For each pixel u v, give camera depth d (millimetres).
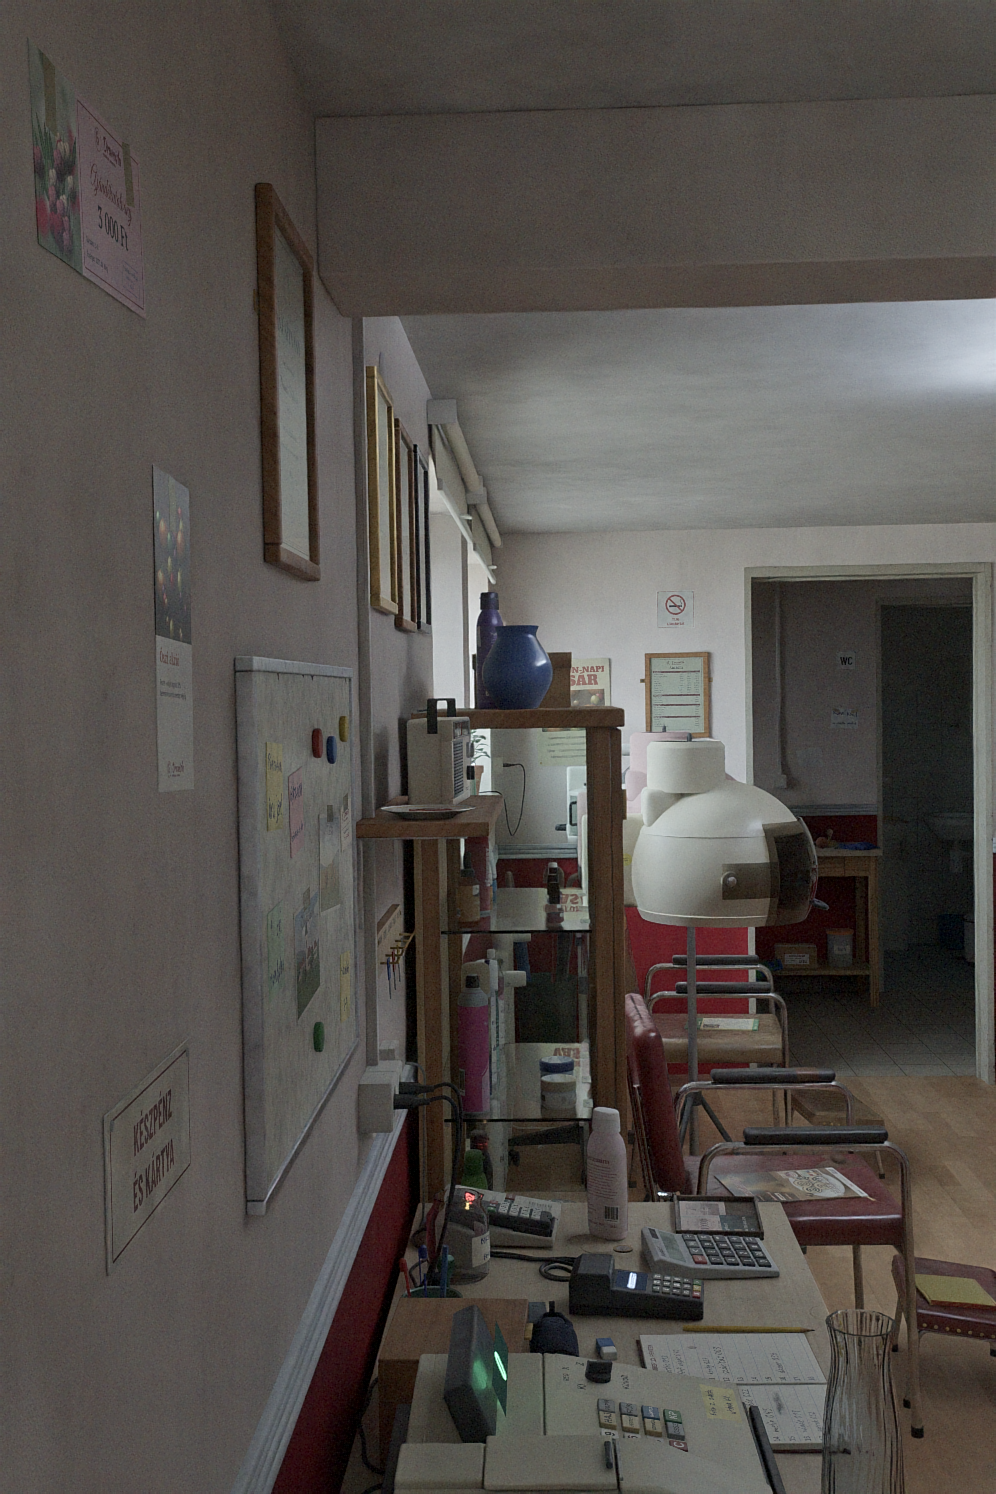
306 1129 1503
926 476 4857
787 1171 3703
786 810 3557
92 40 912
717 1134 5695
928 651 9785
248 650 1336
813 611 8268
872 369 3211
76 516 863
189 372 1137
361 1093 2007
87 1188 865
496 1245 2363
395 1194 2430
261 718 1325
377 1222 2192
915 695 9798
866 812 8284
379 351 2390
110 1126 899
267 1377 1375
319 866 1627
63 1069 826
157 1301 1009
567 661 2882
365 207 1763
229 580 1263
